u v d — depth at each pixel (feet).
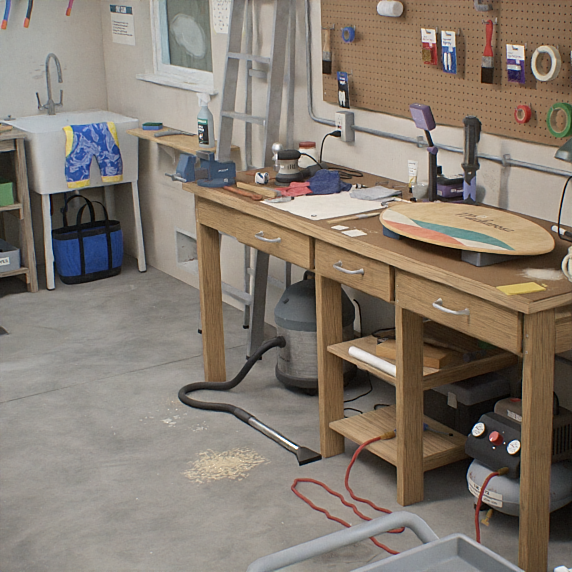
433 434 14.416
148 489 14.298
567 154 11.360
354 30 16.275
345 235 13.539
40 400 17.073
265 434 15.630
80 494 14.229
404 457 13.502
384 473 14.505
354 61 16.433
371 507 13.687
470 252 12.218
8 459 15.224
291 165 16.055
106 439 15.716
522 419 11.627
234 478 14.497
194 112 20.856
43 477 14.697
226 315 20.453
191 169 16.002
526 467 11.705
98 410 16.656
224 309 20.769
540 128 13.619
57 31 23.051
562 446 12.819
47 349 19.107
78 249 22.273
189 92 20.881
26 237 21.743
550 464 11.834
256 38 18.664
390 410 15.151
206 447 15.380
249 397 16.933
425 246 12.978
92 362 18.478
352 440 14.457
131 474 14.699
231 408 16.321
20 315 20.810
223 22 19.435
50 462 15.100
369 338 14.775
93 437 15.790
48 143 21.385
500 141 14.350
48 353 18.927
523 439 11.668
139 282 22.479
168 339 19.378
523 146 14.030
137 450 15.359
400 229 12.893
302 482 14.345
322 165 16.310
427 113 14.079
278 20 17.340
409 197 15.224
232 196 15.599
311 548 7.021
